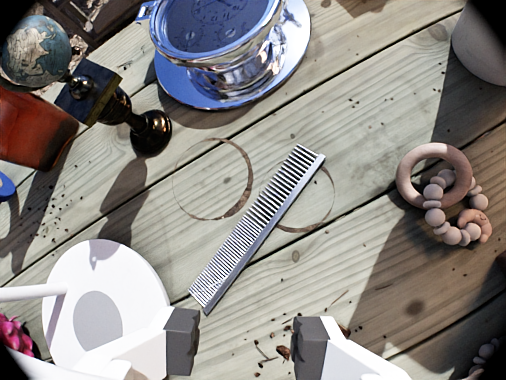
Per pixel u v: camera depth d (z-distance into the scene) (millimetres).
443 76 229
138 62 327
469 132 214
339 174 237
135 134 274
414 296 203
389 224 219
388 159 229
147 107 307
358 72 251
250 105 273
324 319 91
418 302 202
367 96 244
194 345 89
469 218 189
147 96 311
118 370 56
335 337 80
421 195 207
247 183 258
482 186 204
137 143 286
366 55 252
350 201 231
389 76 242
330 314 218
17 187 352
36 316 297
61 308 269
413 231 213
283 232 240
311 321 90
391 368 63
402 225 216
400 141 229
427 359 191
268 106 268
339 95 251
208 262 253
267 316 230
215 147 279
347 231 227
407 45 243
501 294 186
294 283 230
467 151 212
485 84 217
